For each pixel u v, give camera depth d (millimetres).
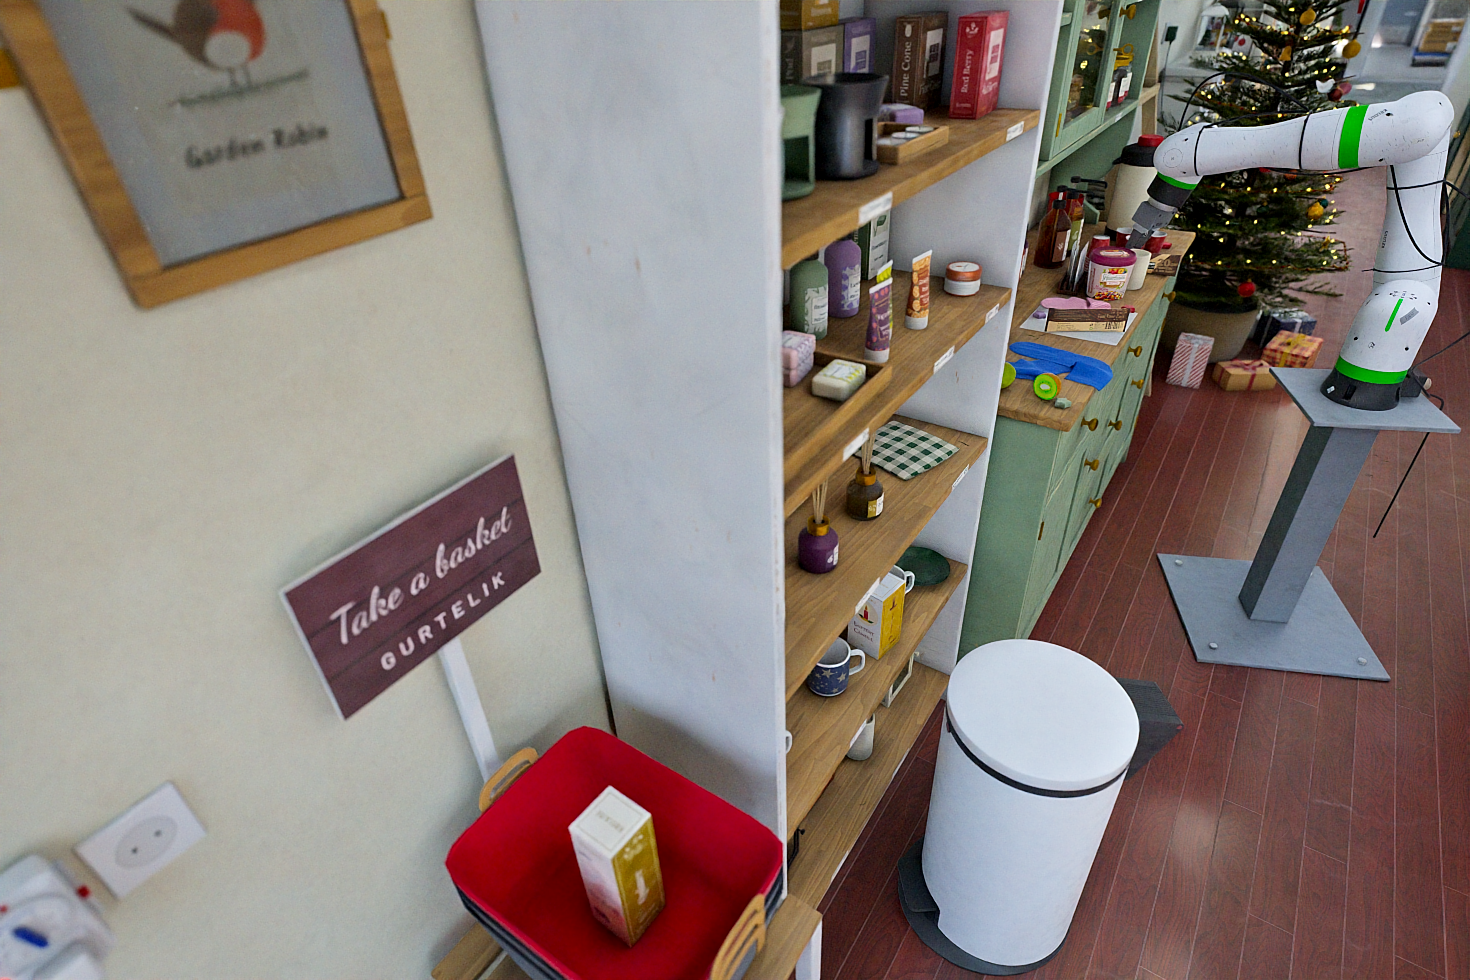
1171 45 3856
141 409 662
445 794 1107
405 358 854
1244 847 1731
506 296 943
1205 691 2088
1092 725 1285
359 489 854
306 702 877
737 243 745
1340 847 1722
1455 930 1572
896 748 1862
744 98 669
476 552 963
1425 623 2256
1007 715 1308
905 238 1533
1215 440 3106
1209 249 3434
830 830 1697
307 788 911
